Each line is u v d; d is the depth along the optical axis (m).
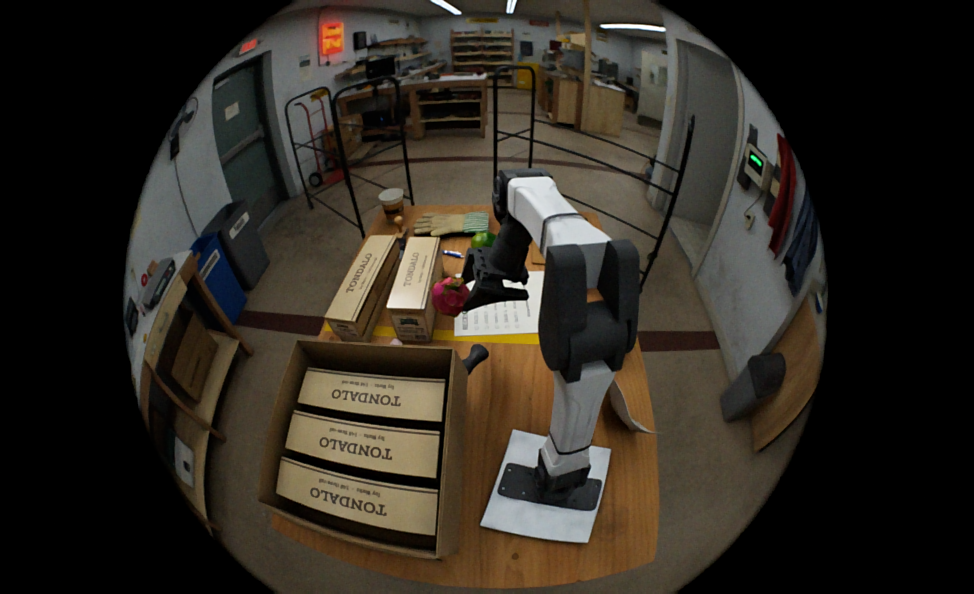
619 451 0.554
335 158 3.337
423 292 0.697
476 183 2.922
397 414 0.523
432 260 0.767
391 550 0.317
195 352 1.209
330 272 2.136
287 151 2.637
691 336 1.667
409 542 0.440
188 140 1.036
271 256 2.330
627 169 3.309
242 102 1.747
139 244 0.738
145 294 0.727
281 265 2.233
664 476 1.120
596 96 3.777
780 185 0.704
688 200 2.442
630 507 0.462
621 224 2.463
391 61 3.134
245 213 1.813
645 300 1.884
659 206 2.627
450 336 0.770
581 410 0.327
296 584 0.658
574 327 0.274
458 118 3.695
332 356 0.606
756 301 1.202
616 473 0.521
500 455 0.573
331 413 0.546
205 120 1.152
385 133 3.840
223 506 0.876
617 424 0.597
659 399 1.415
